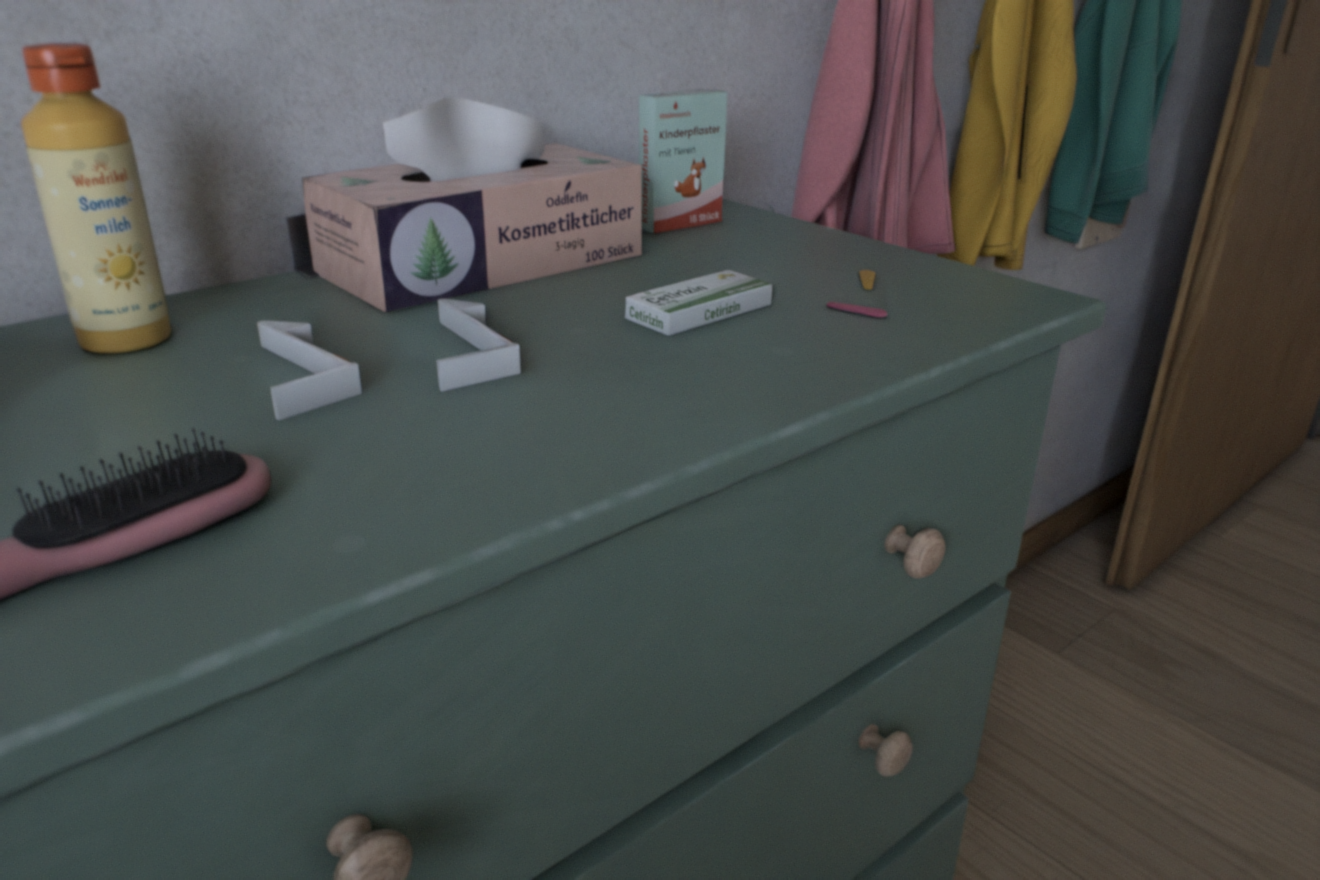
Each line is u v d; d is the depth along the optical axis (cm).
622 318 68.5
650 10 91.9
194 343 63.0
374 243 67.0
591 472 48.9
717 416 54.9
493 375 58.6
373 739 43.6
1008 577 185.4
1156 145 166.9
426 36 79.0
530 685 49.0
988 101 118.2
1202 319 158.2
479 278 72.6
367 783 44.3
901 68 98.9
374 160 79.7
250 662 37.0
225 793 39.6
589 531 46.3
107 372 58.7
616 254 80.2
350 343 63.5
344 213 69.1
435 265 69.9
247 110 72.2
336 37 74.5
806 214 105.2
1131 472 208.1
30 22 62.2
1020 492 77.8
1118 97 133.5
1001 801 137.2
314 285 73.6
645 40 92.7
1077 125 136.7
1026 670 161.9
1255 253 164.5
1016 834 132.2
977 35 118.8
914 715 79.3
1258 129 146.4
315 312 68.5
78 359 60.4
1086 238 159.4
